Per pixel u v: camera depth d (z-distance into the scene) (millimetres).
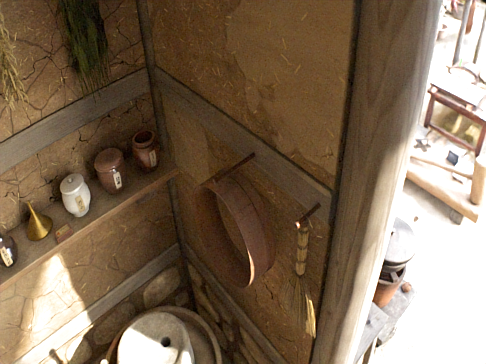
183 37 1137
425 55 564
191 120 1317
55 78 1158
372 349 1771
